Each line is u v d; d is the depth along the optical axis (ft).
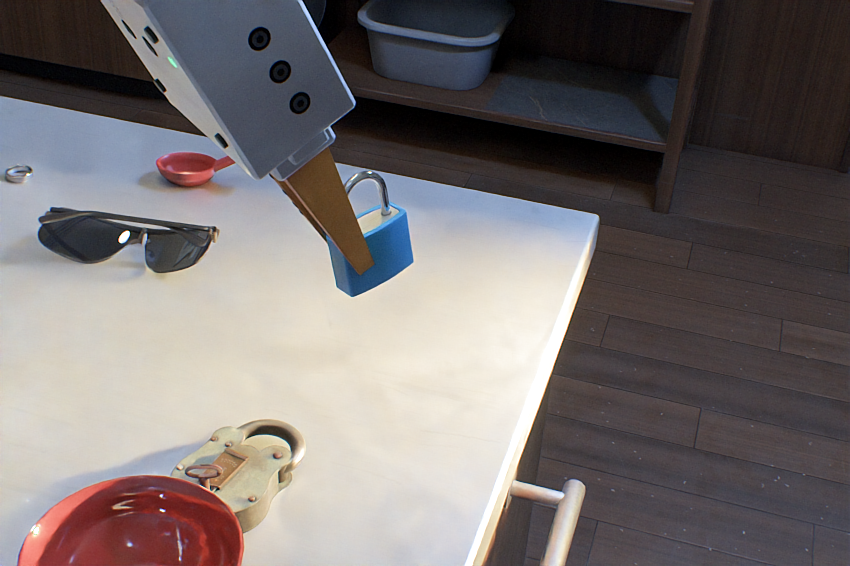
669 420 7.147
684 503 6.558
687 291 8.337
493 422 2.765
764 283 8.480
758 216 9.283
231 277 3.205
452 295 3.193
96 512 2.266
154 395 2.777
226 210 3.497
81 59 10.150
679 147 8.898
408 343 3.003
